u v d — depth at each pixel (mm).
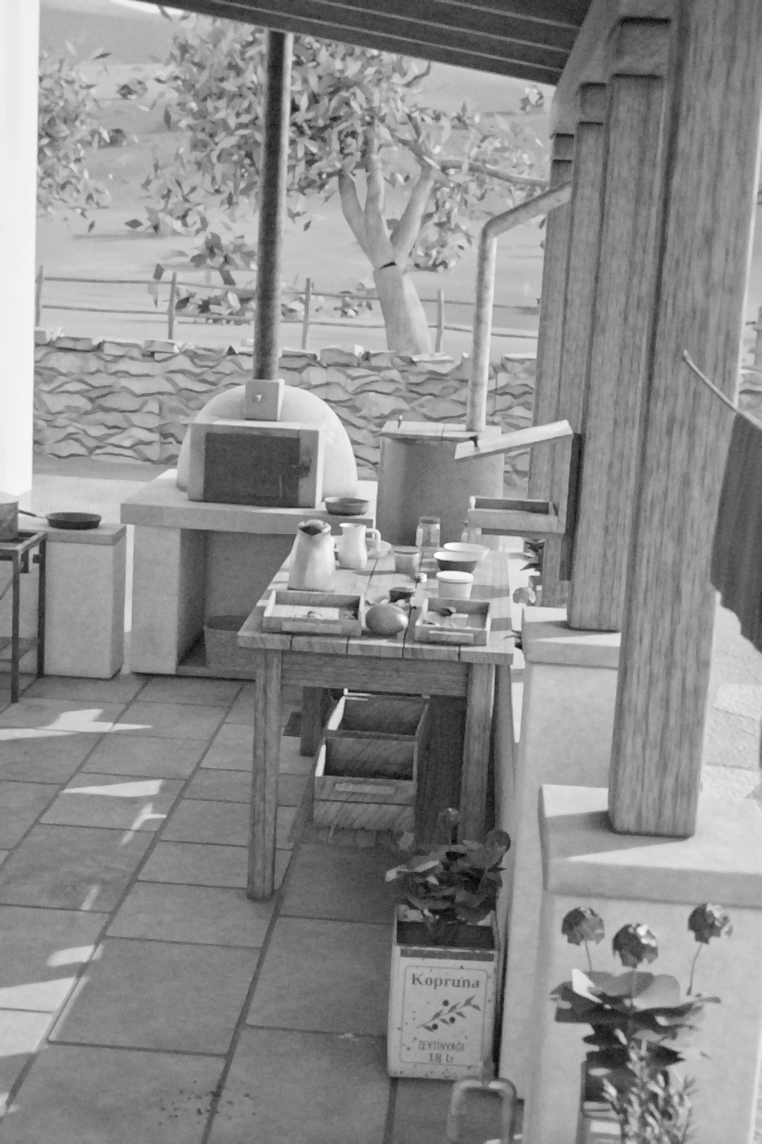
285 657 4754
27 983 4256
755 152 2222
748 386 13524
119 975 4330
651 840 2391
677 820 2394
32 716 6573
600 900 2319
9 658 6749
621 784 2390
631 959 2053
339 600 5073
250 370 13742
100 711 6693
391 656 4661
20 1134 3548
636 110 3489
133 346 13783
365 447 13834
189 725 6573
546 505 3810
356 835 4860
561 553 3709
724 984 2329
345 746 5273
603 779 3652
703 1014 2214
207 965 4418
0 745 6187
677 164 2230
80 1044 3962
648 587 2335
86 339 13838
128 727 6501
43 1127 3581
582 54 4508
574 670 3612
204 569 7902
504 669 5678
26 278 8273
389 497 6321
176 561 7199
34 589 7113
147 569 7212
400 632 4817
